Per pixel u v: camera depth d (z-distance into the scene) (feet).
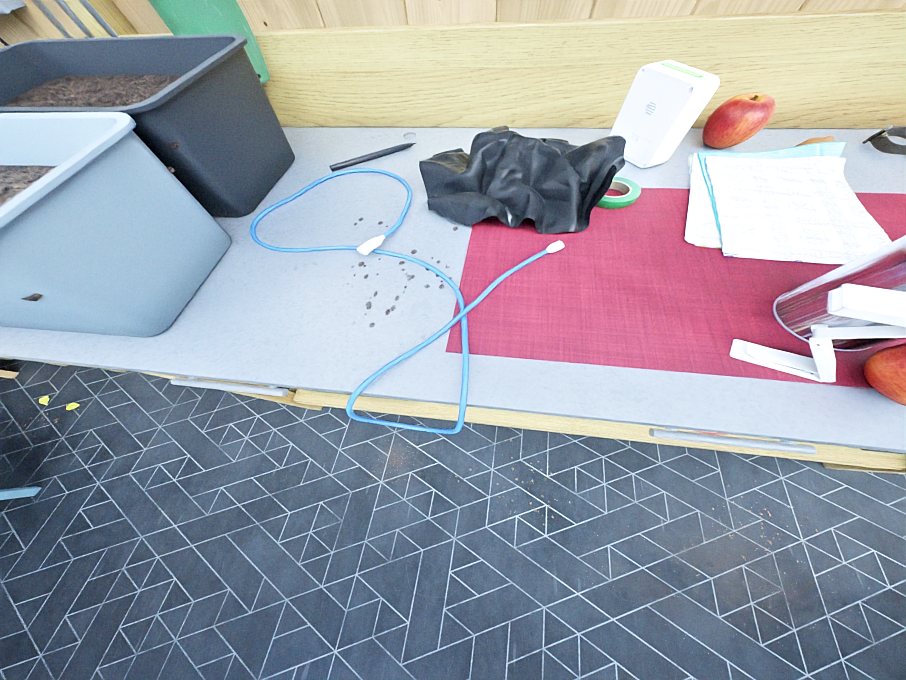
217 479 3.581
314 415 3.915
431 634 2.789
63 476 3.697
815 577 2.843
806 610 2.733
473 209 1.155
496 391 0.888
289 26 1.478
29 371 4.502
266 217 1.365
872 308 0.587
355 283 1.134
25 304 0.743
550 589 2.905
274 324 1.057
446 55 1.366
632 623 2.752
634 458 3.448
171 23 1.257
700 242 1.121
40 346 1.065
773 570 2.886
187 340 1.043
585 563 2.991
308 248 1.219
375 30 1.311
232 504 3.435
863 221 1.109
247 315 1.084
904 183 1.247
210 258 1.177
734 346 0.908
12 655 2.876
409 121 1.671
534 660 2.666
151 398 4.166
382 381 0.925
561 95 1.465
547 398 0.869
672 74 1.105
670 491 3.263
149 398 4.168
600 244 1.158
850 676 2.516
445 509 3.294
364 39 1.344
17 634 2.953
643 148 1.332
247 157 1.282
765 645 2.635
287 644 2.808
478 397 0.882
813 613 2.720
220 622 2.915
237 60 1.146
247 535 3.272
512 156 1.128
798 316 0.889
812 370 0.837
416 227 1.275
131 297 0.924
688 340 0.932
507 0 1.305
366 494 3.412
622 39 1.246
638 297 1.024
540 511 3.236
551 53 1.316
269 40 1.388
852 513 3.077
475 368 0.930
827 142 1.273
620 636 2.713
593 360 0.915
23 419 4.112
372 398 3.241
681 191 1.290
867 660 2.557
